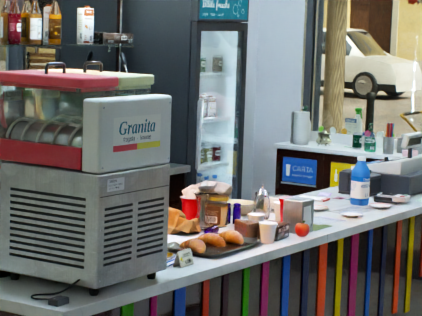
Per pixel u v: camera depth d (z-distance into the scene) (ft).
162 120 13.419
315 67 30.069
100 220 12.645
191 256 14.598
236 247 15.672
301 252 17.076
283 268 16.635
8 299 12.561
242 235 16.396
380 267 19.417
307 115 28.029
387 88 86.709
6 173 13.240
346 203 19.712
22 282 13.344
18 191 13.168
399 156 26.541
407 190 20.648
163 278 13.791
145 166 13.257
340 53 59.682
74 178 12.725
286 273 16.719
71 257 12.838
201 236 15.662
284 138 29.613
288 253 16.026
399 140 27.119
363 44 89.493
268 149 29.886
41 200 12.997
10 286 13.137
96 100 12.496
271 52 29.603
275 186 28.358
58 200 12.870
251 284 15.971
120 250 12.994
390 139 26.815
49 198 12.936
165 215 13.651
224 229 16.993
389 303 19.861
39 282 13.373
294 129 28.118
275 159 29.802
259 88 29.875
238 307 15.744
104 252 12.753
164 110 13.433
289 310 16.942
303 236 16.619
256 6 29.583
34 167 13.019
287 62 29.385
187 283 14.023
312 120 29.901
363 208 19.268
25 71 13.384
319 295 17.639
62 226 12.871
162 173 13.520
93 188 12.598
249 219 16.677
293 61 29.293
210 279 15.095
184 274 14.037
